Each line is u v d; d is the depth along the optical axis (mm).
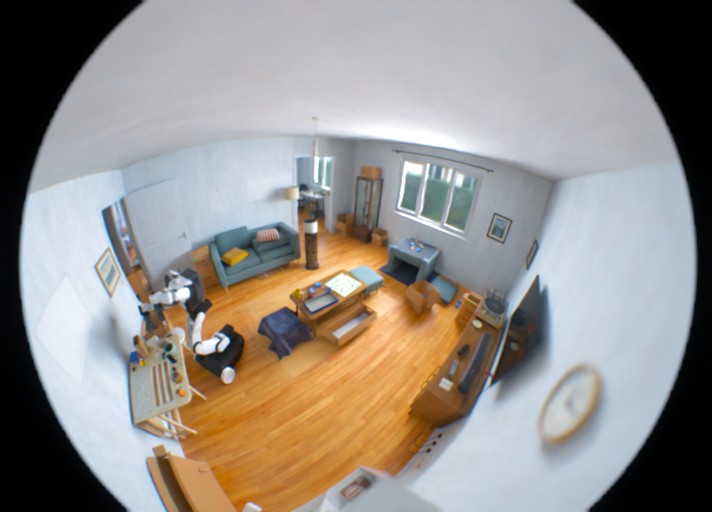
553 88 169
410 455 1165
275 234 3283
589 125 180
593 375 177
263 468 906
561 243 976
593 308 345
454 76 379
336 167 4307
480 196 2788
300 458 1087
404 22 173
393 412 1590
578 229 689
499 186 2470
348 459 1137
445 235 3569
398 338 2465
